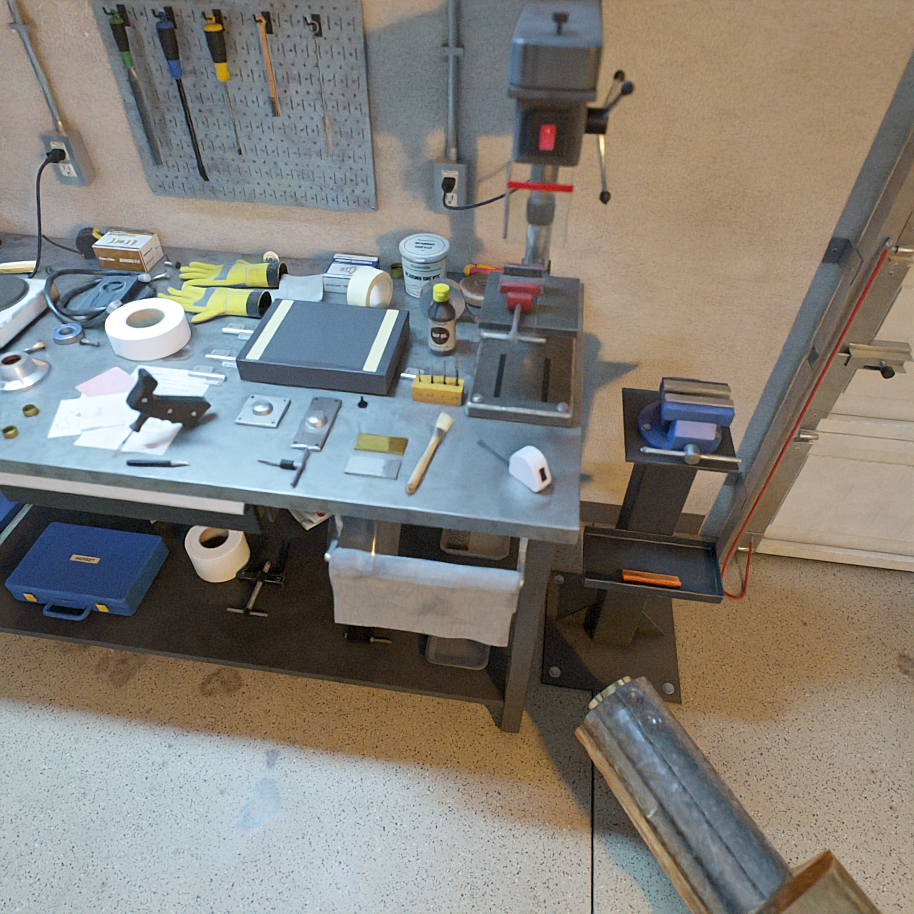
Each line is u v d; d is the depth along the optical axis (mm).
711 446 1220
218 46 1296
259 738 1687
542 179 993
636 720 1325
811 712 1756
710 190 1412
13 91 1484
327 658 1655
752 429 1847
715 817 1204
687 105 1305
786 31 1197
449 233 1569
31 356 1337
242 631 1706
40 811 1557
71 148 1508
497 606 1121
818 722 1737
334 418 1224
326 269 1547
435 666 1643
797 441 1754
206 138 1475
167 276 1572
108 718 1718
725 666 1848
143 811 1560
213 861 1488
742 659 1864
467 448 1176
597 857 1505
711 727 1724
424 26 1276
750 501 1889
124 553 1787
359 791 1599
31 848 1502
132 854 1496
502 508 1076
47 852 1496
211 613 1742
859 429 1721
